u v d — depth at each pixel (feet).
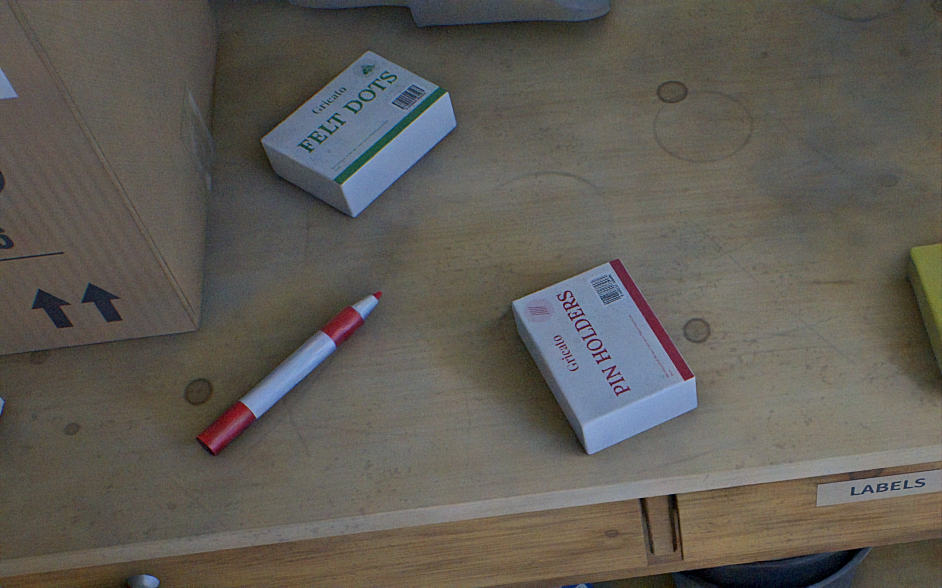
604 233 2.757
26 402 2.543
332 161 2.722
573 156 2.868
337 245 2.741
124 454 2.483
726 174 2.841
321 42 3.050
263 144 2.760
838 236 2.753
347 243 2.744
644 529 3.038
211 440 2.443
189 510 2.421
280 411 2.532
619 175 2.840
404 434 2.505
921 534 3.248
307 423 2.518
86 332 2.577
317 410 2.533
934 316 2.548
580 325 2.510
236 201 2.803
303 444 2.494
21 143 2.180
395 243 2.744
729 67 3.008
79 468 2.467
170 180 2.571
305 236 2.754
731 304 2.662
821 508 2.795
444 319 2.643
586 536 2.754
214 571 2.662
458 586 2.855
